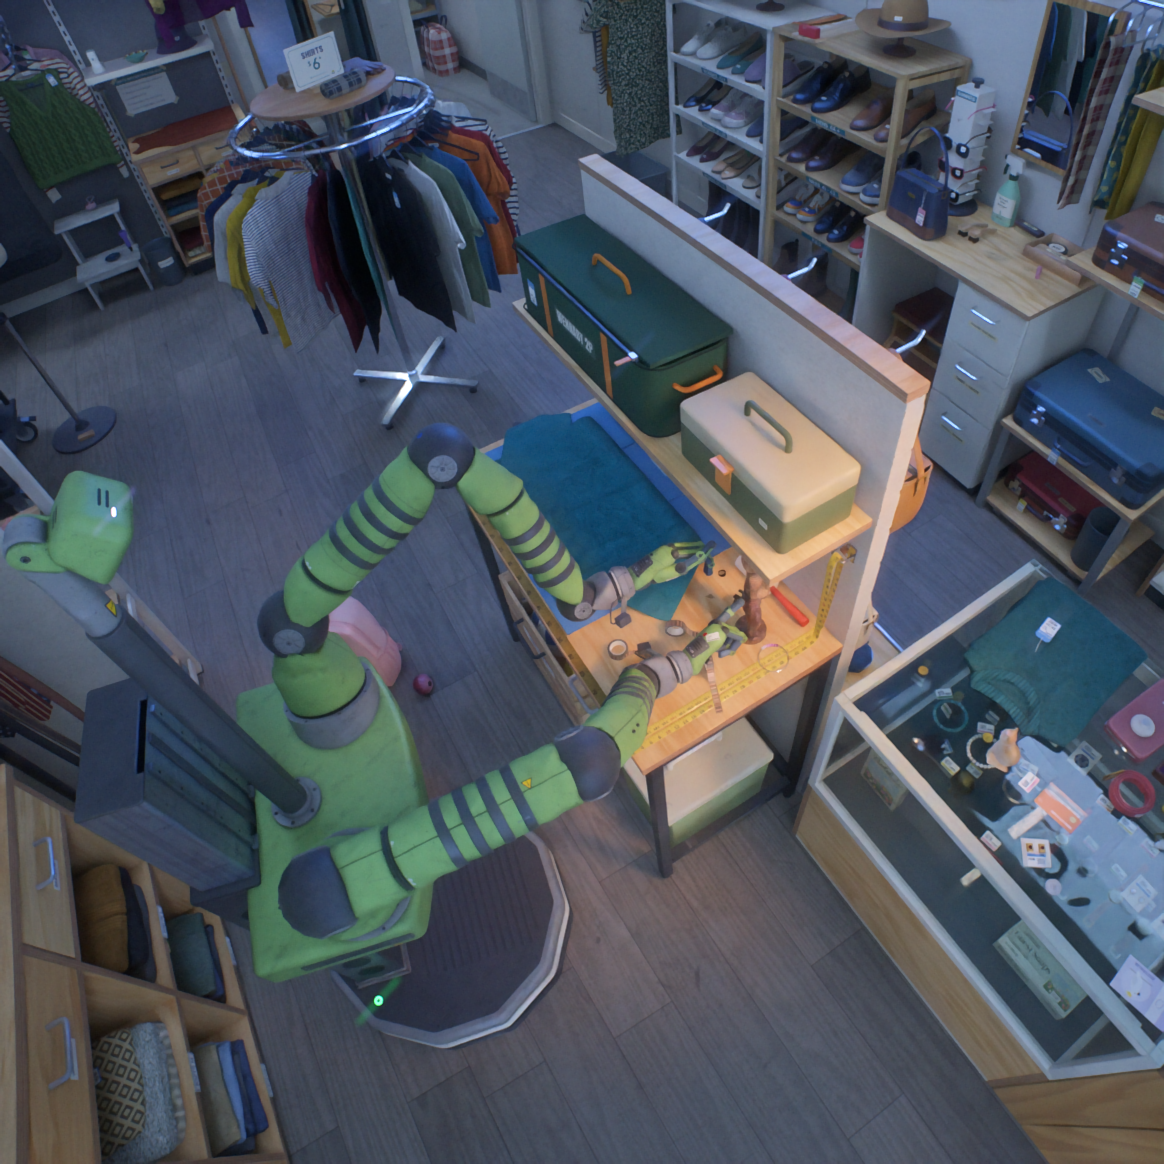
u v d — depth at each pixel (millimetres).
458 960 1756
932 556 2806
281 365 3830
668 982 1926
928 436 2999
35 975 1175
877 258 2906
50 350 4136
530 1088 1767
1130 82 2119
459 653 2648
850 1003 1859
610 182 1581
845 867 1836
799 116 2964
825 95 2901
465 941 1785
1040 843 1244
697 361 1376
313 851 967
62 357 4073
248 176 2561
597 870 2139
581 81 5091
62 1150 1046
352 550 1186
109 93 4012
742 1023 1847
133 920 1576
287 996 1923
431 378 3584
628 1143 1677
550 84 5499
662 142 4591
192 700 934
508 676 2579
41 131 3753
